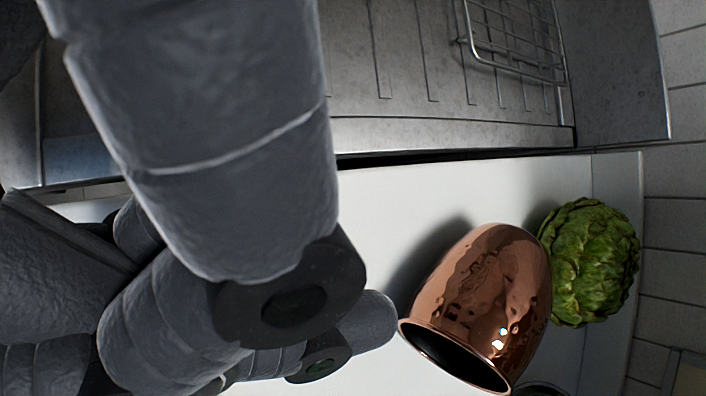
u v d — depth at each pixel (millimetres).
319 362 89
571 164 338
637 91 292
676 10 240
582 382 390
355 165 927
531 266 168
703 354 249
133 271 57
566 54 368
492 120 294
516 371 148
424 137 252
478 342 147
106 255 52
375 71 239
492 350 145
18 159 125
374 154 234
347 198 200
